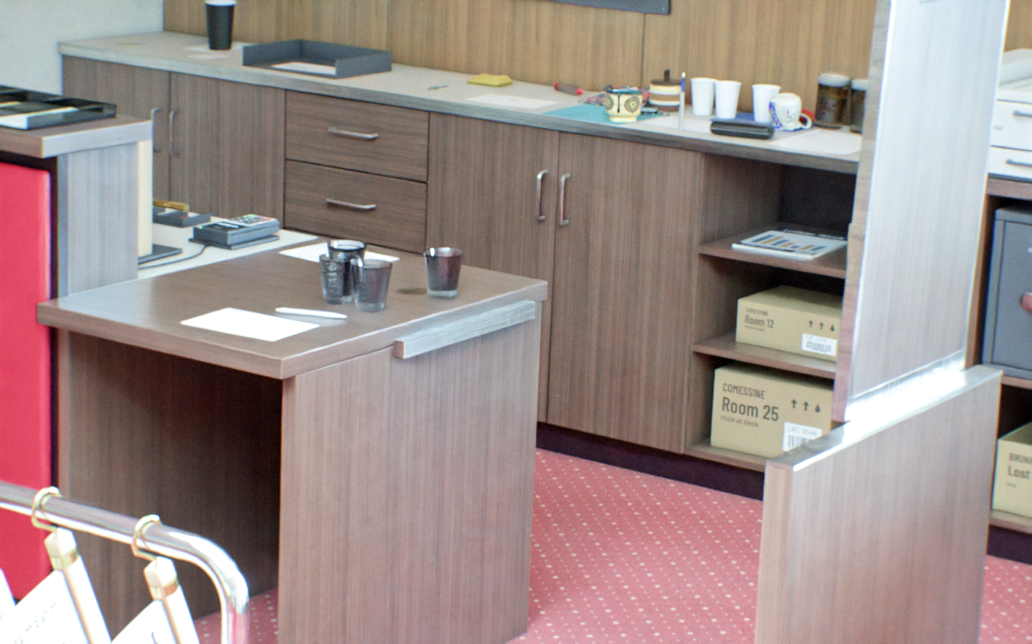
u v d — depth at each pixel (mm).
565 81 6717
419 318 4699
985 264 5695
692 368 6172
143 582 5049
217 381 5134
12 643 2386
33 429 4801
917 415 4219
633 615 5342
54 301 4707
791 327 6085
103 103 7110
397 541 4761
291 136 6737
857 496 4073
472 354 4867
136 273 4909
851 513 4065
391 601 4778
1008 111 5543
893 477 4180
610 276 6228
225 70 6814
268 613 5264
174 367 5014
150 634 2351
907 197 4138
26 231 4716
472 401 4895
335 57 6988
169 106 6970
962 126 4264
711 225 6128
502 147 6346
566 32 6688
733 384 6167
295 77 6699
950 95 4196
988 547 5835
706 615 5362
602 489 6201
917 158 4139
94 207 4779
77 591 2442
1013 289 5644
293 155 6745
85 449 4837
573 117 6229
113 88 7077
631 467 6367
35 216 4695
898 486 4204
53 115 4802
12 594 4917
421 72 6894
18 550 4884
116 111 7087
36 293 4730
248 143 6829
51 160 4685
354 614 4683
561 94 6603
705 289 6158
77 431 4809
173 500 5082
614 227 6195
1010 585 5640
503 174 6360
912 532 4285
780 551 3901
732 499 6167
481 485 4974
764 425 6143
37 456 4808
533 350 5051
